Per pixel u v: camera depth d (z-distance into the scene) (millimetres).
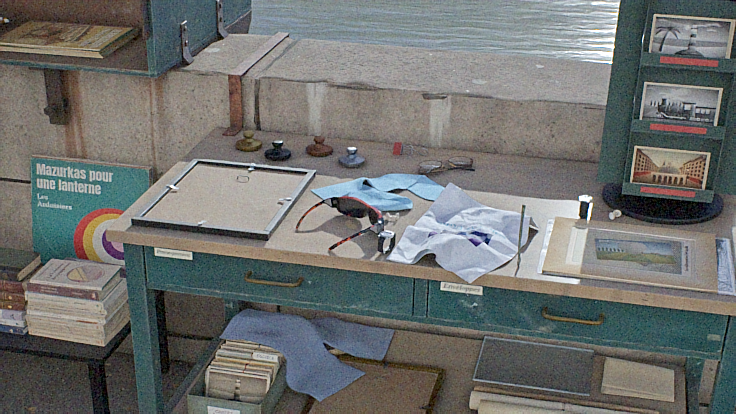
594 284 1933
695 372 2578
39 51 2603
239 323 2563
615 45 2062
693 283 1931
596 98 2466
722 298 1895
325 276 2072
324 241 2069
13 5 2863
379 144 2536
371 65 2662
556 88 2525
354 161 2398
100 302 2473
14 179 2860
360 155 2432
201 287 2147
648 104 2086
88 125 2727
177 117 2661
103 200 2767
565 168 2423
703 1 1989
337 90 2537
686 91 2064
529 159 2468
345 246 2052
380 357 2612
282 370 2442
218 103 2620
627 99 2104
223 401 2322
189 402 2343
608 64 2705
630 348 2001
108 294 2507
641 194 2133
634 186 2128
